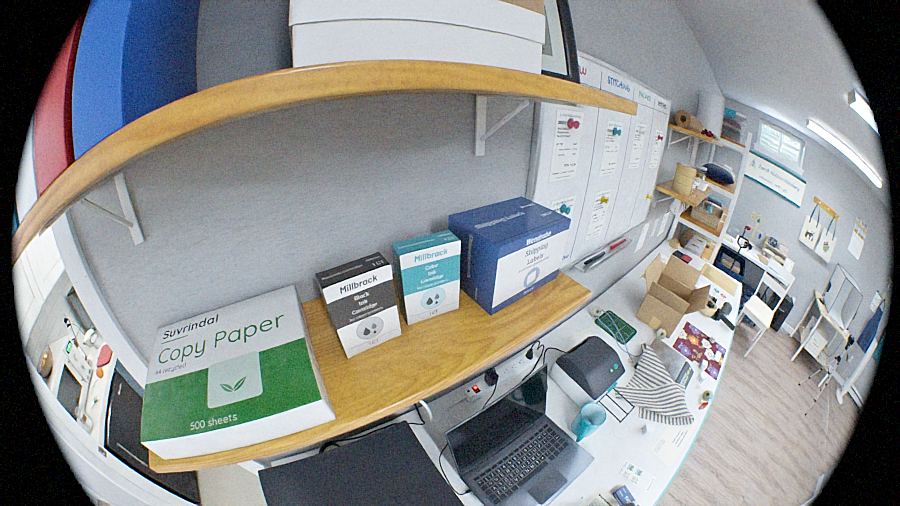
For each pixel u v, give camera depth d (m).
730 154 2.102
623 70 0.605
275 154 0.302
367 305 0.313
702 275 1.316
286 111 0.284
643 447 0.566
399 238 0.474
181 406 0.170
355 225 0.417
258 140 0.280
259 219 0.325
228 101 0.091
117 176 0.153
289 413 0.212
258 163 0.293
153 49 0.066
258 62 0.230
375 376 0.311
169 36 0.084
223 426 0.173
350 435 0.672
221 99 0.088
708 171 1.346
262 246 0.343
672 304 0.885
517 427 0.646
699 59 1.001
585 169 0.666
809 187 1.103
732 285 1.171
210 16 0.153
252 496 0.853
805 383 0.838
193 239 0.272
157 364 0.201
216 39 0.178
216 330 0.281
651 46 0.638
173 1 0.064
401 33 0.152
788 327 1.549
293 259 0.381
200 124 0.087
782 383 1.061
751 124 1.676
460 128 0.438
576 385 0.733
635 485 0.464
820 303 0.934
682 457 0.486
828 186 0.786
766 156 1.623
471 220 0.408
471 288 0.428
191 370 0.216
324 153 0.340
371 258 0.319
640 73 0.661
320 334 0.362
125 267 0.201
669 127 0.937
